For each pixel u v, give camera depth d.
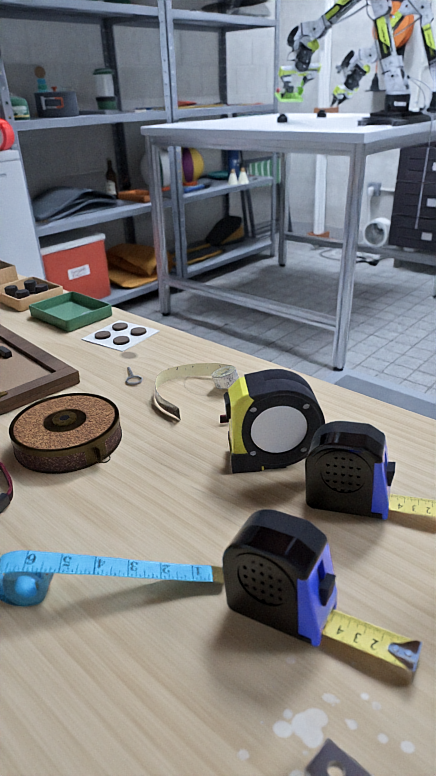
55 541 0.390
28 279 0.886
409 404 1.935
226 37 3.314
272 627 0.316
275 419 0.429
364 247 3.024
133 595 0.346
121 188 3.072
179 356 0.653
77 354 0.667
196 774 0.255
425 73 3.155
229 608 0.335
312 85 3.642
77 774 0.256
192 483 0.442
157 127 2.268
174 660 0.306
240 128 2.050
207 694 0.288
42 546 0.386
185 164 3.112
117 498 0.429
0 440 0.506
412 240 3.169
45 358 0.623
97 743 0.268
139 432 0.511
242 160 3.636
